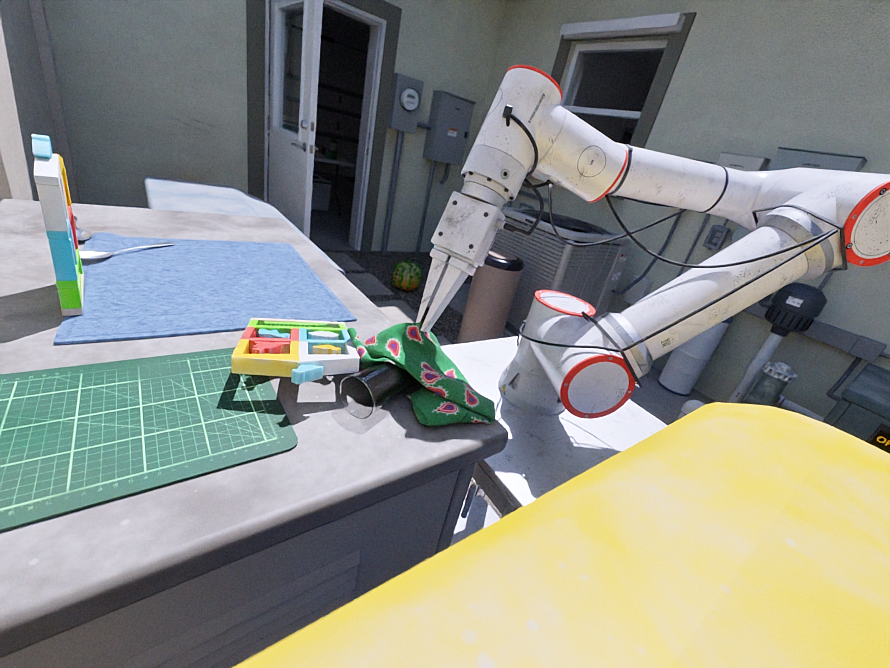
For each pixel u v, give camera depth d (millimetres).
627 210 3138
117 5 2460
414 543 527
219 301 652
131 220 926
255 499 347
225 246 892
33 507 298
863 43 2055
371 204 4040
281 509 345
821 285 2246
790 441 341
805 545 226
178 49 2708
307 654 154
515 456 635
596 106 5299
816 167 2150
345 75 8611
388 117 3725
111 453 354
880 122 2035
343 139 9194
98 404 402
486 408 517
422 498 485
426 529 528
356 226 4145
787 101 2314
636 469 281
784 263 500
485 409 515
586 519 224
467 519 1143
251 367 437
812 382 2348
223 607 366
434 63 3772
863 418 1512
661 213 2936
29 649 272
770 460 306
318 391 502
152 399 424
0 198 1273
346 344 527
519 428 705
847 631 182
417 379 501
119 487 327
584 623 165
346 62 8551
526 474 604
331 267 929
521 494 565
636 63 5265
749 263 547
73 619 264
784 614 183
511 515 253
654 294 600
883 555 232
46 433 358
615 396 594
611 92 5343
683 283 579
